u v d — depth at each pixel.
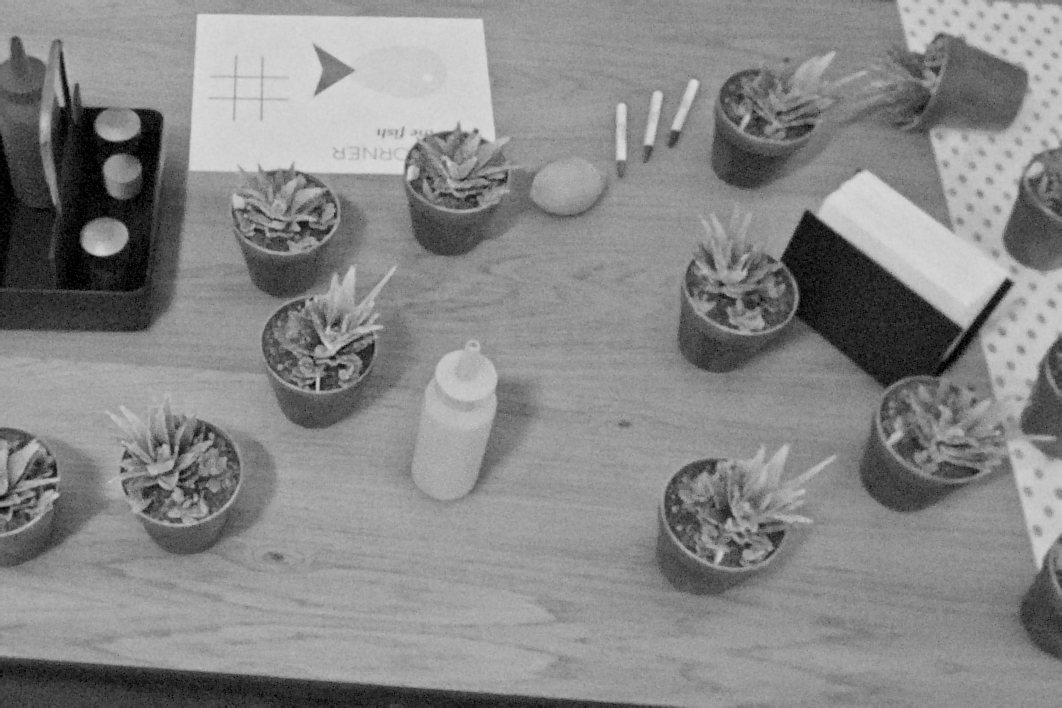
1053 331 1.188
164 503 0.994
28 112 1.137
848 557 1.066
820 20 1.395
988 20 1.399
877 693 1.006
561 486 1.095
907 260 1.073
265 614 1.029
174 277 1.199
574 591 1.045
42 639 1.015
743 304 1.091
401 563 1.055
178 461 0.987
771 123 1.211
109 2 1.386
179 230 1.228
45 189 1.211
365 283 1.200
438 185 1.137
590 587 1.047
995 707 1.003
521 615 1.034
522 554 1.061
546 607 1.038
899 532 1.079
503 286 1.202
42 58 1.341
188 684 1.017
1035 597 1.009
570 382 1.149
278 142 1.286
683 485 1.008
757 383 1.152
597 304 1.193
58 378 1.139
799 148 1.214
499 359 1.160
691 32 1.381
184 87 1.324
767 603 1.043
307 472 1.096
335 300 1.032
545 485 1.095
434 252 1.217
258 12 1.383
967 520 1.086
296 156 1.277
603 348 1.168
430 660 1.013
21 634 1.016
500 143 1.118
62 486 1.084
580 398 1.140
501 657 1.015
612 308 1.191
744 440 1.122
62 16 1.373
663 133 1.305
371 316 1.072
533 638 1.024
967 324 1.117
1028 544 1.076
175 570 1.047
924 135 1.311
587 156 1.287
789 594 1.048
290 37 1.362
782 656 1.020
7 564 1.041
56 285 1.110
